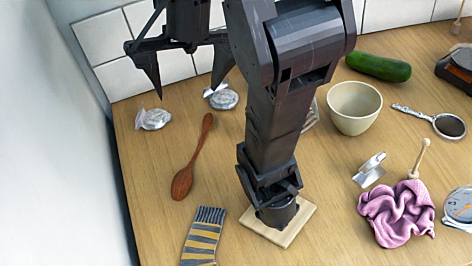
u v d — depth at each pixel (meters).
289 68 0.272
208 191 0.659
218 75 0.534
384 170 0.670
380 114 0.730
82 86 0.650
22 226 0.307
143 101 0.764
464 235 0.613
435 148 0.692
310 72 0.312
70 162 0.480
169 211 0.644
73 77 0.603
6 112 0.327
